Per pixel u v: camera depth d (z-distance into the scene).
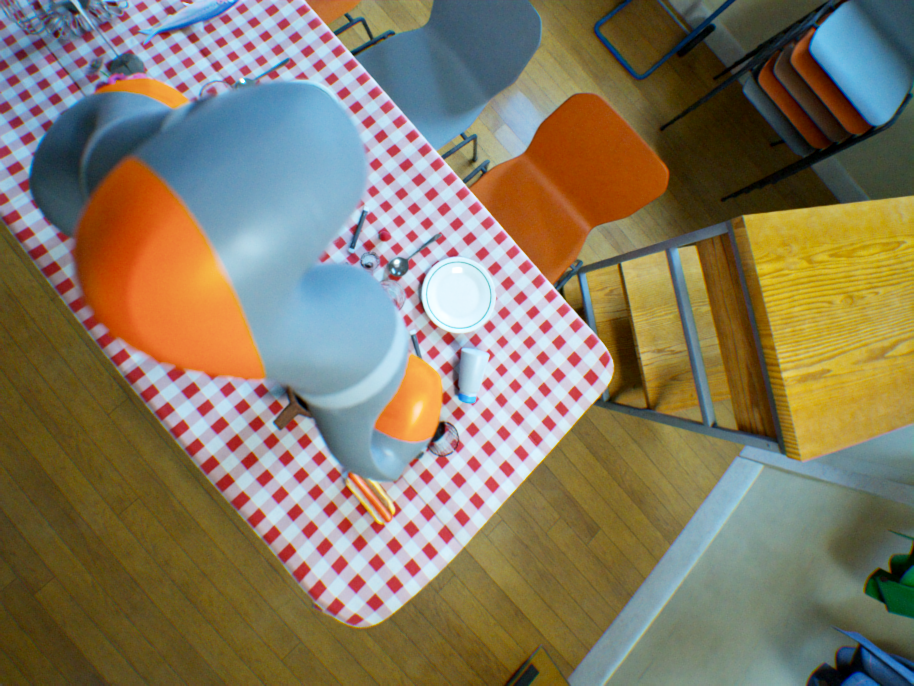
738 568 1.502
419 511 0.924
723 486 1.812
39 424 1.413
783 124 1.713
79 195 0.524
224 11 1.028
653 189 1.218
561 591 1.639
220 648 1.394
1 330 1.440
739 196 2.145
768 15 2.001
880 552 1.228
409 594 0.880
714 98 2.232
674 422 1.207
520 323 1.046
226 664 1.388
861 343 0.919
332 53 1.071
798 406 0.859
